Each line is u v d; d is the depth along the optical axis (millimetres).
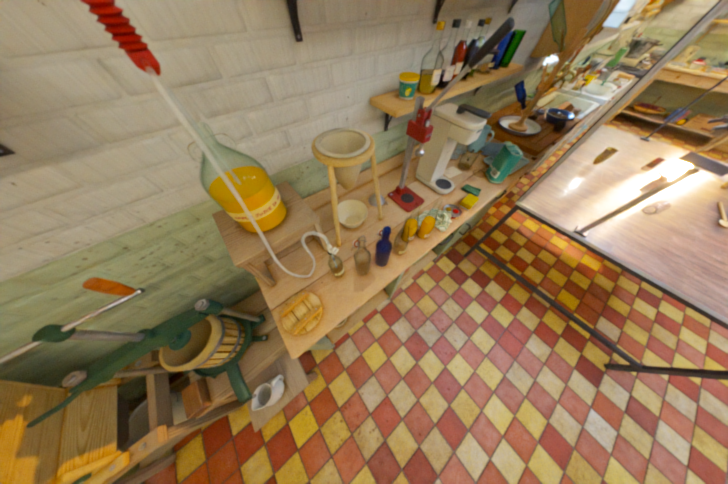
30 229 446
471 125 746
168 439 730
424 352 1343
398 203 1009
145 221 581
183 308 916
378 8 587
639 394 1215
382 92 798
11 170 381
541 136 1385
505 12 929
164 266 714
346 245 864
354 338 1392
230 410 1062
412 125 722
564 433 1109
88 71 360
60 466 545
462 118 770
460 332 1420
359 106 776
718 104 2901
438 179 1100
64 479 532
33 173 398
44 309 569
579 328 1441
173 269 747
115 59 369
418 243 873
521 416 1151
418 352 1343
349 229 919
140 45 269
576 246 1879
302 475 1010
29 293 523
